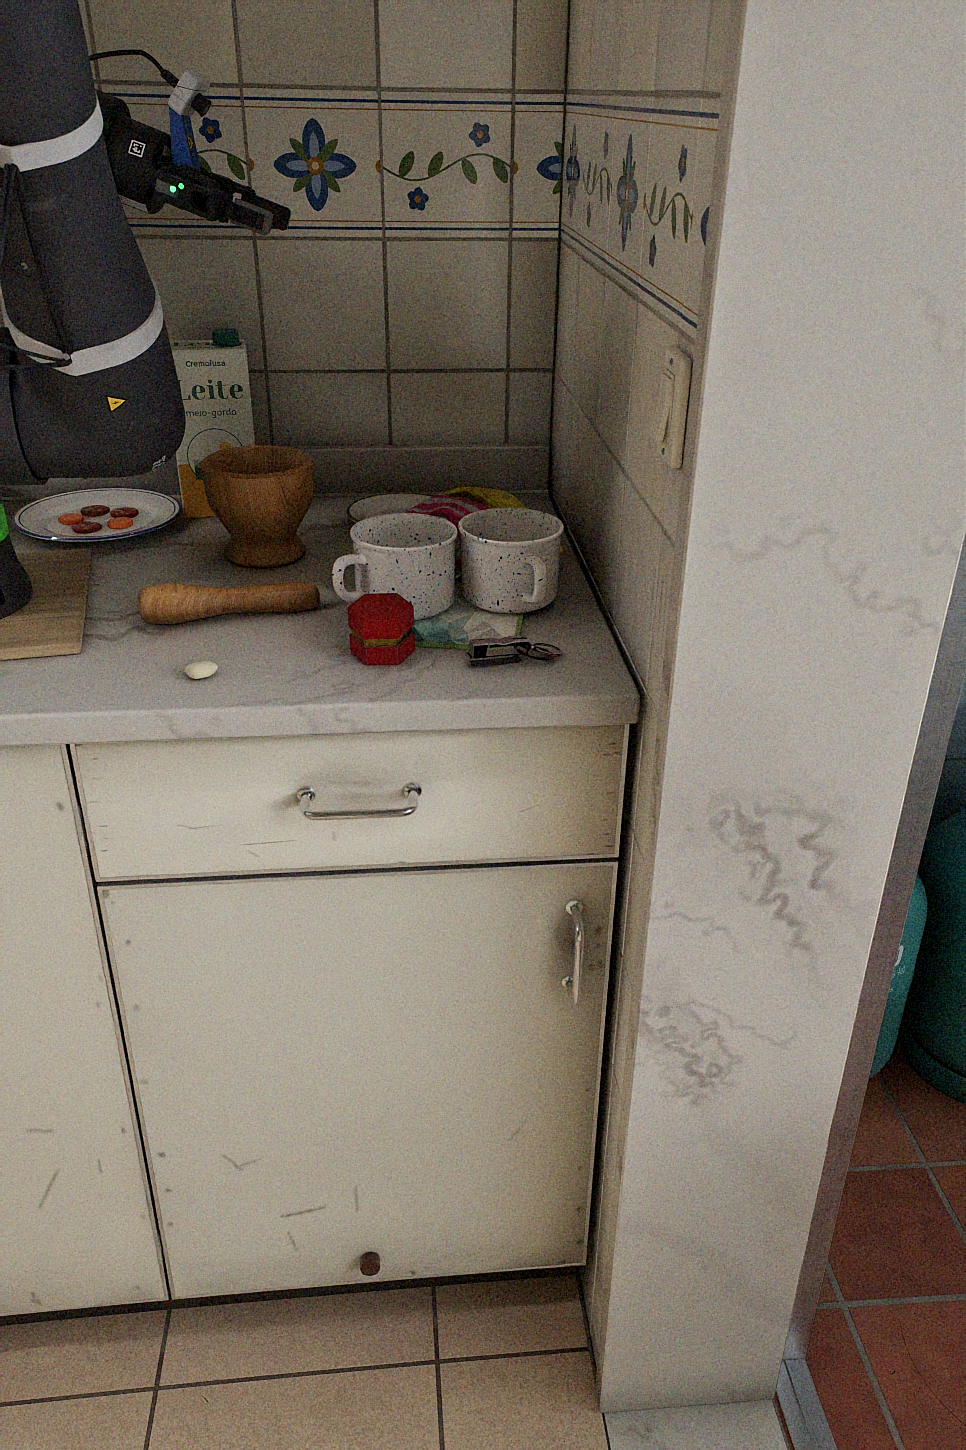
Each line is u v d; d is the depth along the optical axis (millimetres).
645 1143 1131
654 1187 1164
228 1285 1342
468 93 1282
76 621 1078
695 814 943
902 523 834
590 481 1220
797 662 882
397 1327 1434
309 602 1126
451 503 1252
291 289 1362
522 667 1031
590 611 1145
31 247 831
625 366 1032
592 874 1101
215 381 1306
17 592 1096
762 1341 1307
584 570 1271
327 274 1357
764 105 693
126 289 905
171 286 1348
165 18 1223
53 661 1029
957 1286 1497
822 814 955
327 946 1113
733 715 900
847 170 715
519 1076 1224
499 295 1387
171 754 994
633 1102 1102
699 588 843
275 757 1005
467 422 1457
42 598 1125
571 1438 1322
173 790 1011
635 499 1011
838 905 1005
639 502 996
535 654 1055
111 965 1099
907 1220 1580
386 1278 1363
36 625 1069
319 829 1046
